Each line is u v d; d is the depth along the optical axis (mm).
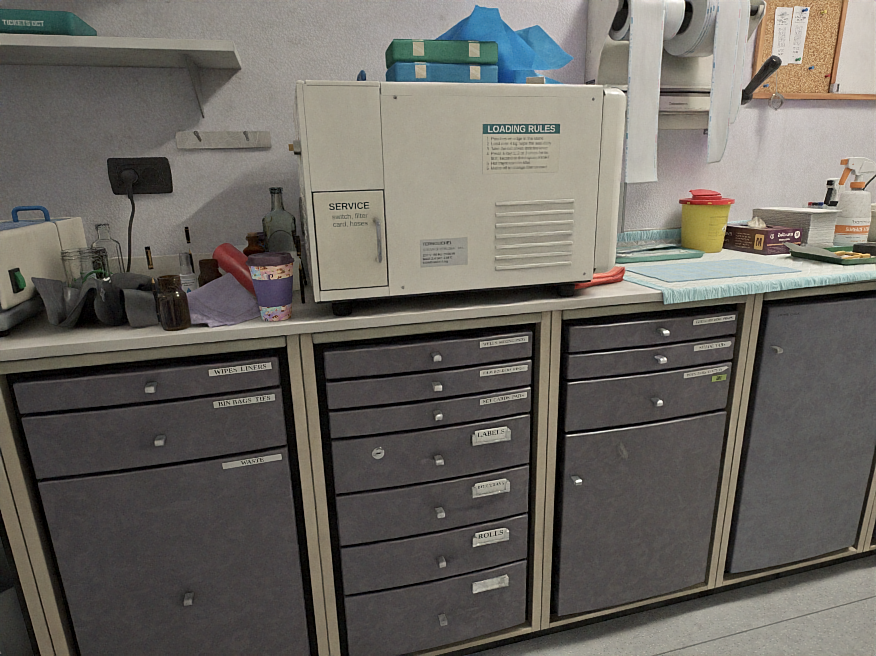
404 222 978
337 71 1372
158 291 1032
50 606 1007
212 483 1013
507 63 1063
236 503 1037
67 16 1051
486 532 1195
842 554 1549
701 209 1582
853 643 1363
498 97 963
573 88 993
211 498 1020
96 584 1011
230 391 999
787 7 1626
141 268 1360
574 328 1132
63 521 968
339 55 1364
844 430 1404
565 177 1033
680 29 1469
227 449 1005
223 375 969
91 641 1039
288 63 1340
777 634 1395
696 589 1434
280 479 1052
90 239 1330
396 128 933
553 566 1324
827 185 1760
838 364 1337
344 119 908
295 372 1010
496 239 1030
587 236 1077
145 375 932
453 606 1229
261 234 1324
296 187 1418
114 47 1069
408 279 1007
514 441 1164
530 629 1322
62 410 934
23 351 875
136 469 978
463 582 1219
